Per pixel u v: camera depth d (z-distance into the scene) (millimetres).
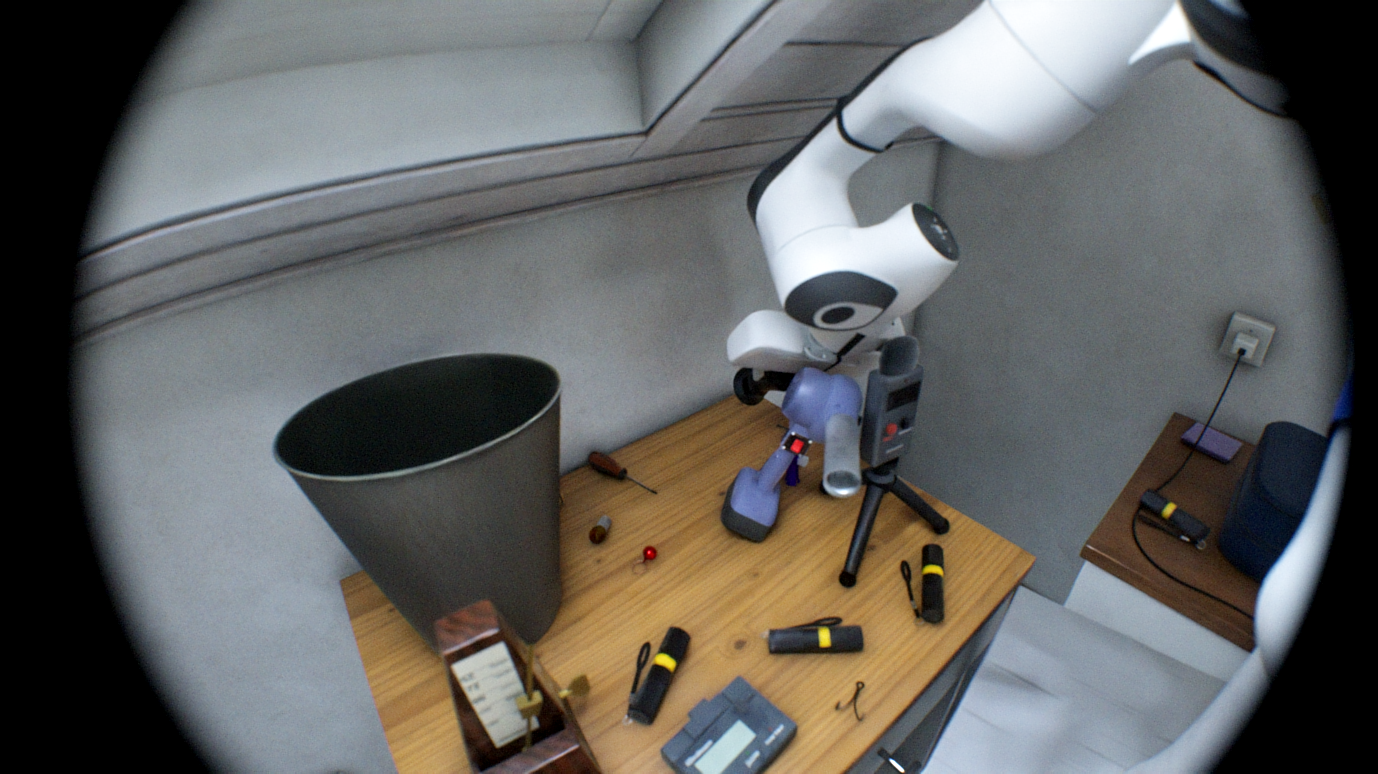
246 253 459
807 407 640
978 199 1209
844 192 551
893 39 539
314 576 693
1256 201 800
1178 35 272
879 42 542
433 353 696
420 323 672
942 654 591
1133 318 1033
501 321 739
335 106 383
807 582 687
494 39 427
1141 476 846
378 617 649
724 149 738
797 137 813
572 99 497
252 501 611
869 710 542
